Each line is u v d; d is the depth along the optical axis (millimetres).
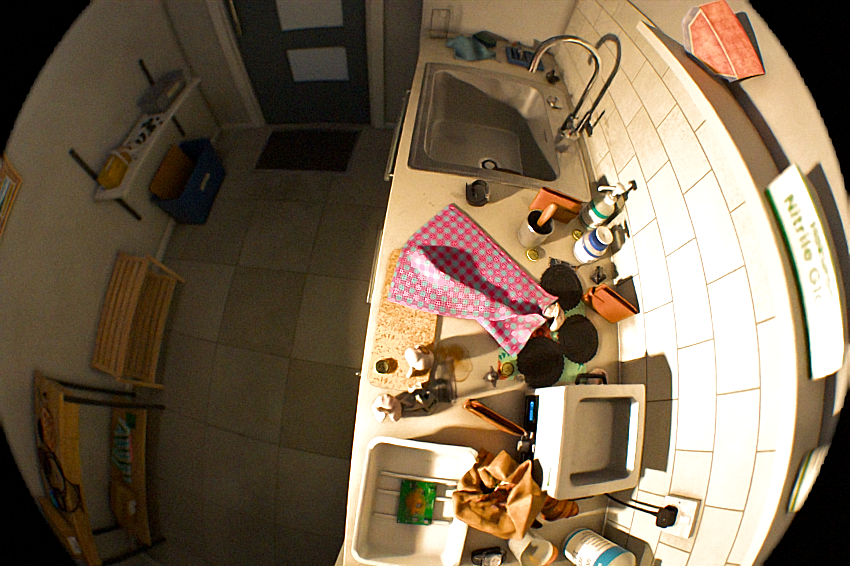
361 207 1779
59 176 643
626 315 633
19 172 348
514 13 946
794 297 141
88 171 830
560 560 502
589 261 720
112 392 1098
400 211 751
